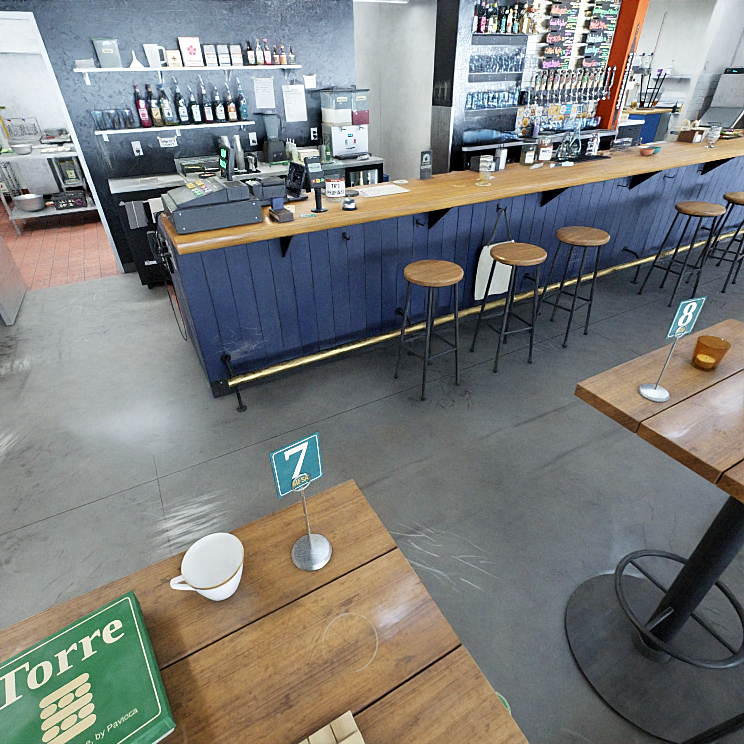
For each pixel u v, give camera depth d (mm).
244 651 577
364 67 6170
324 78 4556
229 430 2502
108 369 3054
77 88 3698
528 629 1582
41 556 1868
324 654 572
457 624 1602
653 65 10271
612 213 3741
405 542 1883
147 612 622
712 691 1393
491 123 5534
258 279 2513
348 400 2707
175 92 4023
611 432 2421
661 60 10104
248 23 4036
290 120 4572
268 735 504
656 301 3744
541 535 1898
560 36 5279
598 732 1336
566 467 2216
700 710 1354
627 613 1327
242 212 2112
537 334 3326
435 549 1853
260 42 4148
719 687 1403
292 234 2182
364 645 580
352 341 3060
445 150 5175
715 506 2004
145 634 558
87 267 4713
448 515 1993
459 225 3018
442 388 2788
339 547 700
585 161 3337
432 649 574
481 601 1669
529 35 5090
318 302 2777
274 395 2765
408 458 2291
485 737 498
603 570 1761
